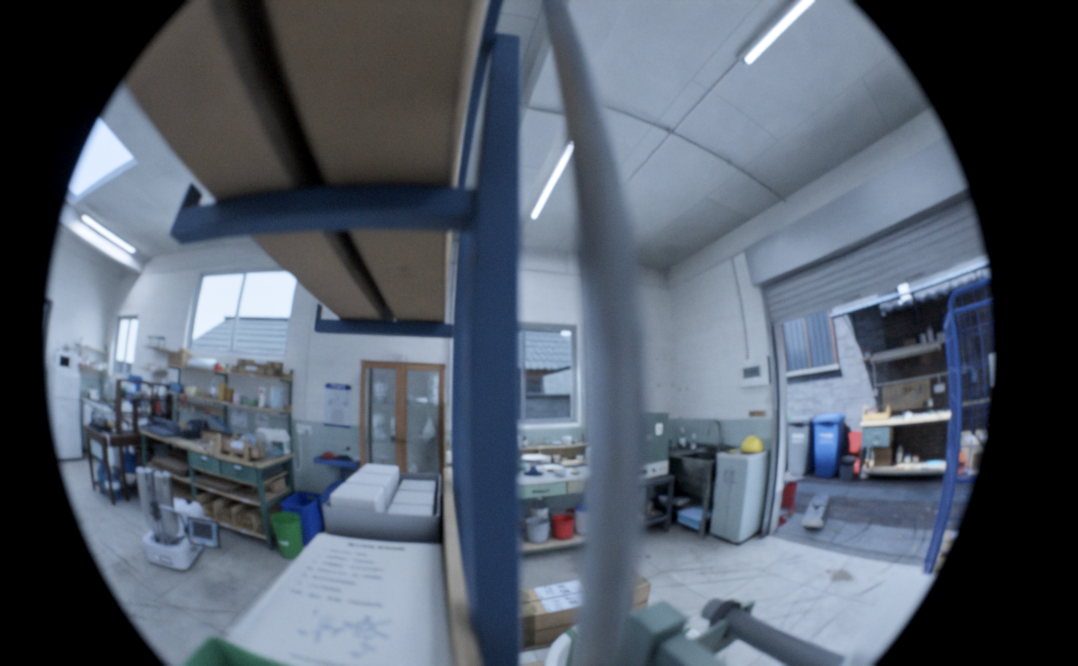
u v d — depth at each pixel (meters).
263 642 0.075
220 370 2.161
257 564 1.330
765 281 2.096
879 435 1.781
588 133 0.097
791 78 0.779
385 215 0.144
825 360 3.160
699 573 1.642
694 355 3.298
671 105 1.328
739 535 1.853
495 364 0.139
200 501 1.499
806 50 0.542
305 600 0.137
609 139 0.099
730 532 1.958
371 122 0.099
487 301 0.143
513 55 0.186
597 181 0.092
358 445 2.629
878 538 0.849
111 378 1.535
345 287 0.295
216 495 1.775
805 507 2.046
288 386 2.531
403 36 0.061
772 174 1.653
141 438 1.330
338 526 0.281
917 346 1.409
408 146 0.119
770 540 1.737
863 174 1.002
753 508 1.929
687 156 1.749
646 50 0.982
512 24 0.913
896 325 1.850
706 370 3.084
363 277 0.304
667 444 2.780
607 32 0.785
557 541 2.339
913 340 1.499
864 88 0.477
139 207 1.148
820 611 0.650
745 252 2.271
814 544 1.343
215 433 1.971
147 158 0.770
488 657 0.108
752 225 2.347
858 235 1.099
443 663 0.111
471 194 0.153
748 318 2.498
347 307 0.365
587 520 0.079
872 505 1.313
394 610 0.159
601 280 0.086
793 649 0.073
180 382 2.082
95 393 1.157
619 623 0.067
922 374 1.377
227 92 0.053
